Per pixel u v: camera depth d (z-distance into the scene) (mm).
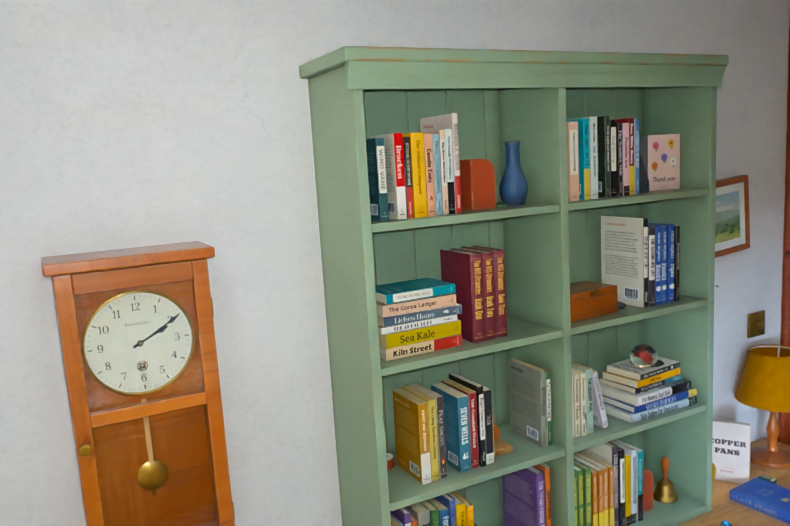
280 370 1554
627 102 1934
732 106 2154
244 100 1447
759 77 2199
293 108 1498
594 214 1923
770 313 2361
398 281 1656
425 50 1346
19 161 1269
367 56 1291
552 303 1644
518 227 1725
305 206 1536
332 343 1570
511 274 1775
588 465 1814
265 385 1541
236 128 1446
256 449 1548
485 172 1548
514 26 1743
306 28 1493
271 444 1564
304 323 1567
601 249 1906
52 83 1279
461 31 1673
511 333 1620
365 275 1362
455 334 1531
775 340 2391
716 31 2084
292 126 1501
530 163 1652
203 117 1412
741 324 2296
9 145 1259
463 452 1571
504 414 1853
